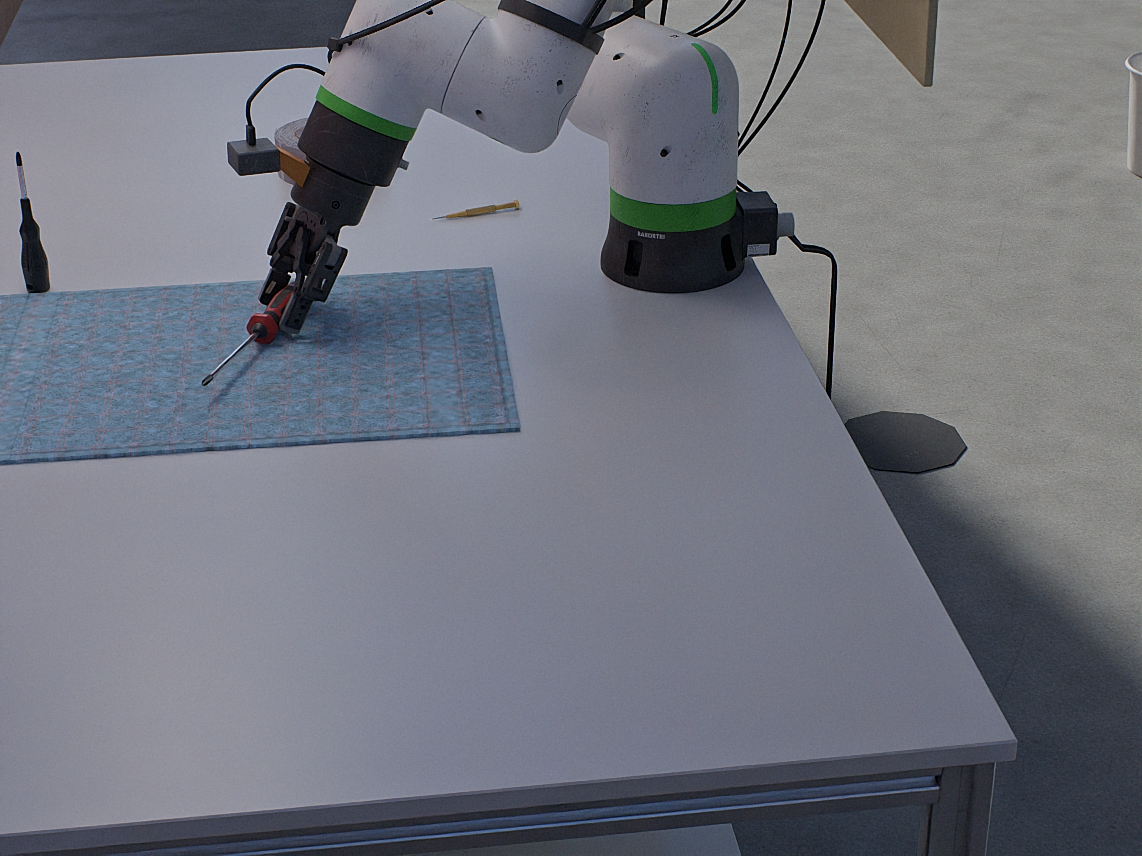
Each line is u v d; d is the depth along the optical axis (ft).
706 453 5.670
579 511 5.384
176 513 5.410
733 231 6.771
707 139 6.495
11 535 5.317
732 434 5.771
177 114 8.502
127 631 4.888
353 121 6.151
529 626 4.880
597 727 4.502
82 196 7.626
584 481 5.534
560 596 5.001
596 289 6.735
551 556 5.176
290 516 5.385
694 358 6.235
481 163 7.880
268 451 5.724
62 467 5.658
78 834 4.213
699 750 4.418
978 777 4.507
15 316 6.583
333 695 4.631
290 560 5.179
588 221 7.299
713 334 6.394
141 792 4.314
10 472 5.636
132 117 8.477
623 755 4.406
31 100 8.717
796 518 5.331
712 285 6.716
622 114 6.523
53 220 7.403
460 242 7.136
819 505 5.391
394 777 4.349
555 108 6.144
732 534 5.261
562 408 5.939
